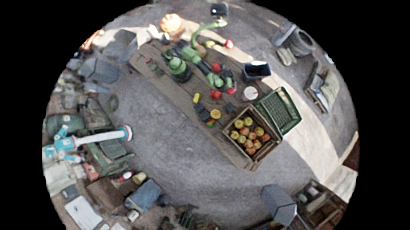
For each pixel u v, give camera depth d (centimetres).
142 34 108.5
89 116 128.8
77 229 43.4
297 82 102.6
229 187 178.0
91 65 76.9
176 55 27.7
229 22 86.1
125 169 192.9
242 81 61.5
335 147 111.4
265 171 157.6
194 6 74.1
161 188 203.7
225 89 43.1
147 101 153.7
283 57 87.1
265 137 63.4
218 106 70.3
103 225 81.6
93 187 96.2
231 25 88.5
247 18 74.8
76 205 64.7
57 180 47.9
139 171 203.8
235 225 213.7
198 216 218.7
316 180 142.1
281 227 153.3
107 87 151.9
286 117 62.2
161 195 214.7
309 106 109.3
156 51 61.2
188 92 70.4
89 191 88.5
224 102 68.7
